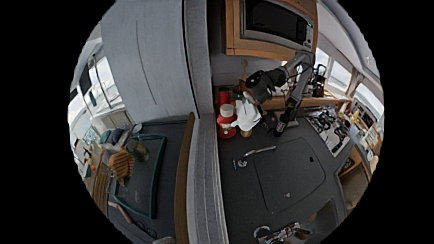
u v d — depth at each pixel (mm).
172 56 318
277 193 232
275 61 771
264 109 637
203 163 262
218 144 429
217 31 562
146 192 197
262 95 300
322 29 338
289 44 331
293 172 285
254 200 227
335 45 442
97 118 725
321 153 314
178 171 255
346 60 504
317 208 109
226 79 849
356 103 634
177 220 121
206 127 393
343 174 275
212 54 692
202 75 341
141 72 325
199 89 378
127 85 336
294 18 223
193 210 144
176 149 397
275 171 307
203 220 127
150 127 507
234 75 831
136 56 261
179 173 250
